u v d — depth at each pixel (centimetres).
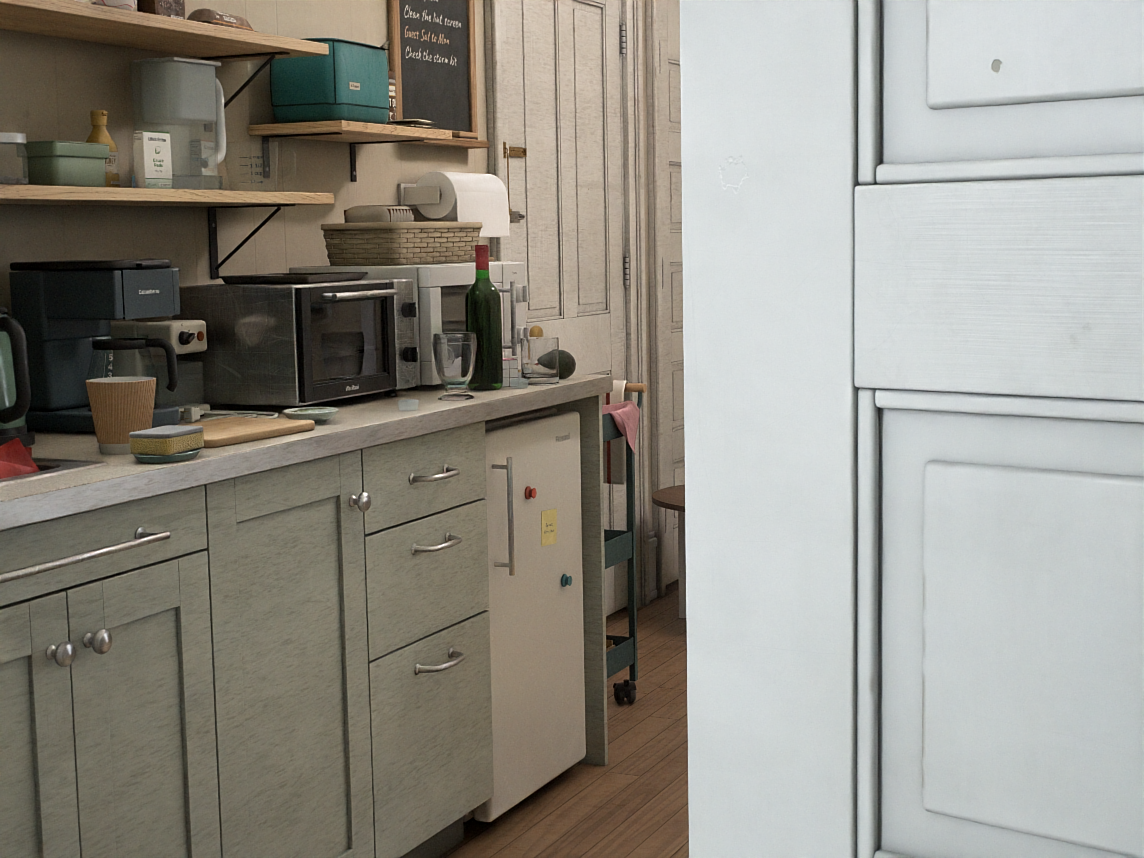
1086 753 79.7
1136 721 77.9
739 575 90.6
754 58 86.7
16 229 299.3
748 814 91.8
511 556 342.6
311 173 382.6
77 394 291.5
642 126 547.9
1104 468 78.2
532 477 359.5
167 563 246.5
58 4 273.5
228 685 260.9
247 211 361.1
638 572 561.1
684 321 91.2
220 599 258.3
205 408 309.7
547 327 496.5
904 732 86.4
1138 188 74.8
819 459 86.7
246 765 267.2
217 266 350.0
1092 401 77.5
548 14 491.7
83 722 231.2
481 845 345.0
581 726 386.7
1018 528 80.7
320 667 285.6
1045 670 80.6
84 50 313.6
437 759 321.8
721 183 88.8
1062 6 76.7
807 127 85.1
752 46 86.7
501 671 349.2
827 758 88.2
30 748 223.1
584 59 515.3
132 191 291.4
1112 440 77.8
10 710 219.6
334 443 280.8
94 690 233.0
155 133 303.7
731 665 91.6
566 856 338.0
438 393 347.4
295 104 355.6
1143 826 78.2
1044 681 80.7
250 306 310.9
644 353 555.7
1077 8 76.3
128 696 240.8
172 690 249.7
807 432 87.0
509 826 355.8
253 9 360.7
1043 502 79.8
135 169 302.8
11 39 296.7
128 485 233.9
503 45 461.3
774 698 90.0
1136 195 74.9
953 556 83.1
